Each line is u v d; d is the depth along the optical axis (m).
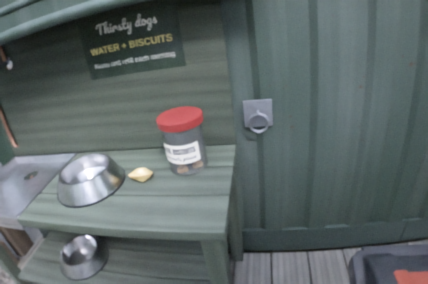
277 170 0.845
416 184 0.810
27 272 0.872
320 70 0.670
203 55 0.685
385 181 0.823
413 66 0.625
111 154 0.856
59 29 0.688
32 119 0.865
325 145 0.778
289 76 0.703
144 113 0.795
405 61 0.623
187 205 0.590
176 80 0.730
